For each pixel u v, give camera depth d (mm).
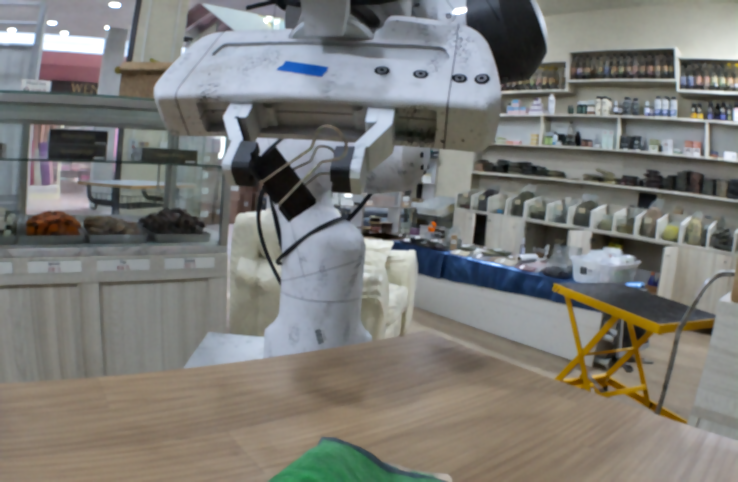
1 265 1004
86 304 1162
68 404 224
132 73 1394
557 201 5077
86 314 1165
